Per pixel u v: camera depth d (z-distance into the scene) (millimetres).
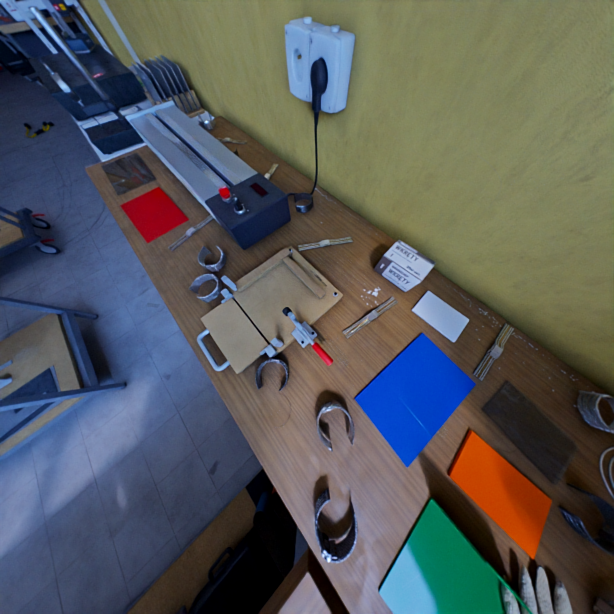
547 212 228
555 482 252
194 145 454
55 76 497
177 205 487
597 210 199
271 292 351
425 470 259
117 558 811
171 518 862
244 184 385
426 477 256
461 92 218
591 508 242
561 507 239
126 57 1362
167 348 1188
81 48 805
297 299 344
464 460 259
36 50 1530
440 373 308
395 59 242
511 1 162
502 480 250
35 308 995
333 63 267
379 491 250
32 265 1470
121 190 514
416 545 227
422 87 240
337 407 271
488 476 252
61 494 900
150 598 639
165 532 843
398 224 412
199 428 1007
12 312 1302
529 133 200
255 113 545
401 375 308
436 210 329
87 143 2201
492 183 249
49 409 877
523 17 163
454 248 350
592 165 184
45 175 1951
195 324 351
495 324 346
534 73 176
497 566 221
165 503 883
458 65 207
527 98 187
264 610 223
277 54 367
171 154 439
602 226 204
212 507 876
